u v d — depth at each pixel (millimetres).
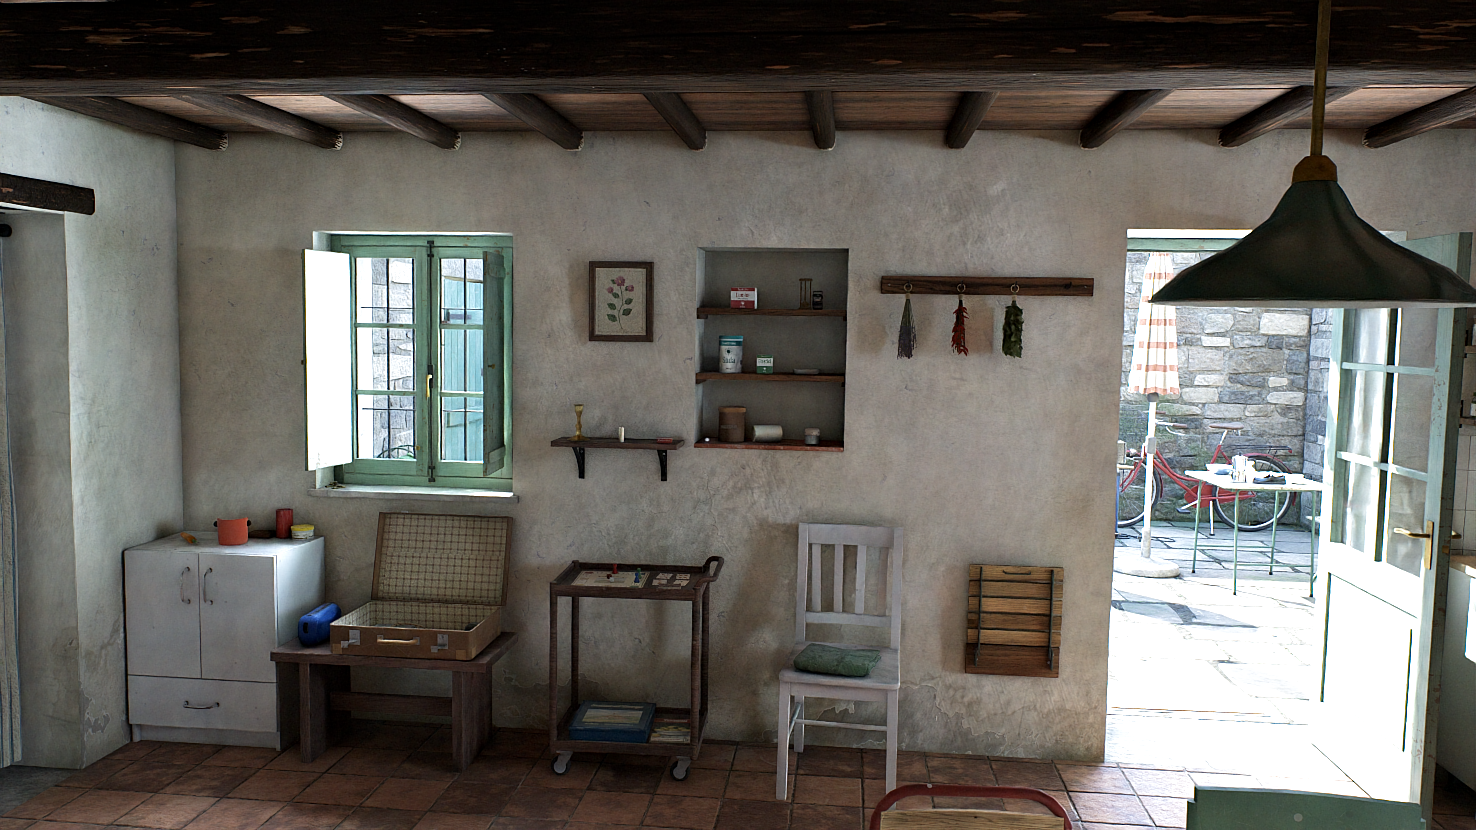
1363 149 3994
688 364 4335
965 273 4188
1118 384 4157
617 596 3958
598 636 4463
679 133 3895
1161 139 4071
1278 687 5204
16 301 3934
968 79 2281
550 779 4025
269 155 4460
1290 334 9485
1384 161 3990
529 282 4382
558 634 4481
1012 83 2304
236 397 4558
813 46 2216
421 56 2310
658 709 4376
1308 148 4016
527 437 4431
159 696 4263
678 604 4415
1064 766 4224
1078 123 3973
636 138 4288
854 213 4218
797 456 4315
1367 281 1112
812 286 4507
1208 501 9303
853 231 4223
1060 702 4275
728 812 3778
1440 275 1134
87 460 4039
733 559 4376
